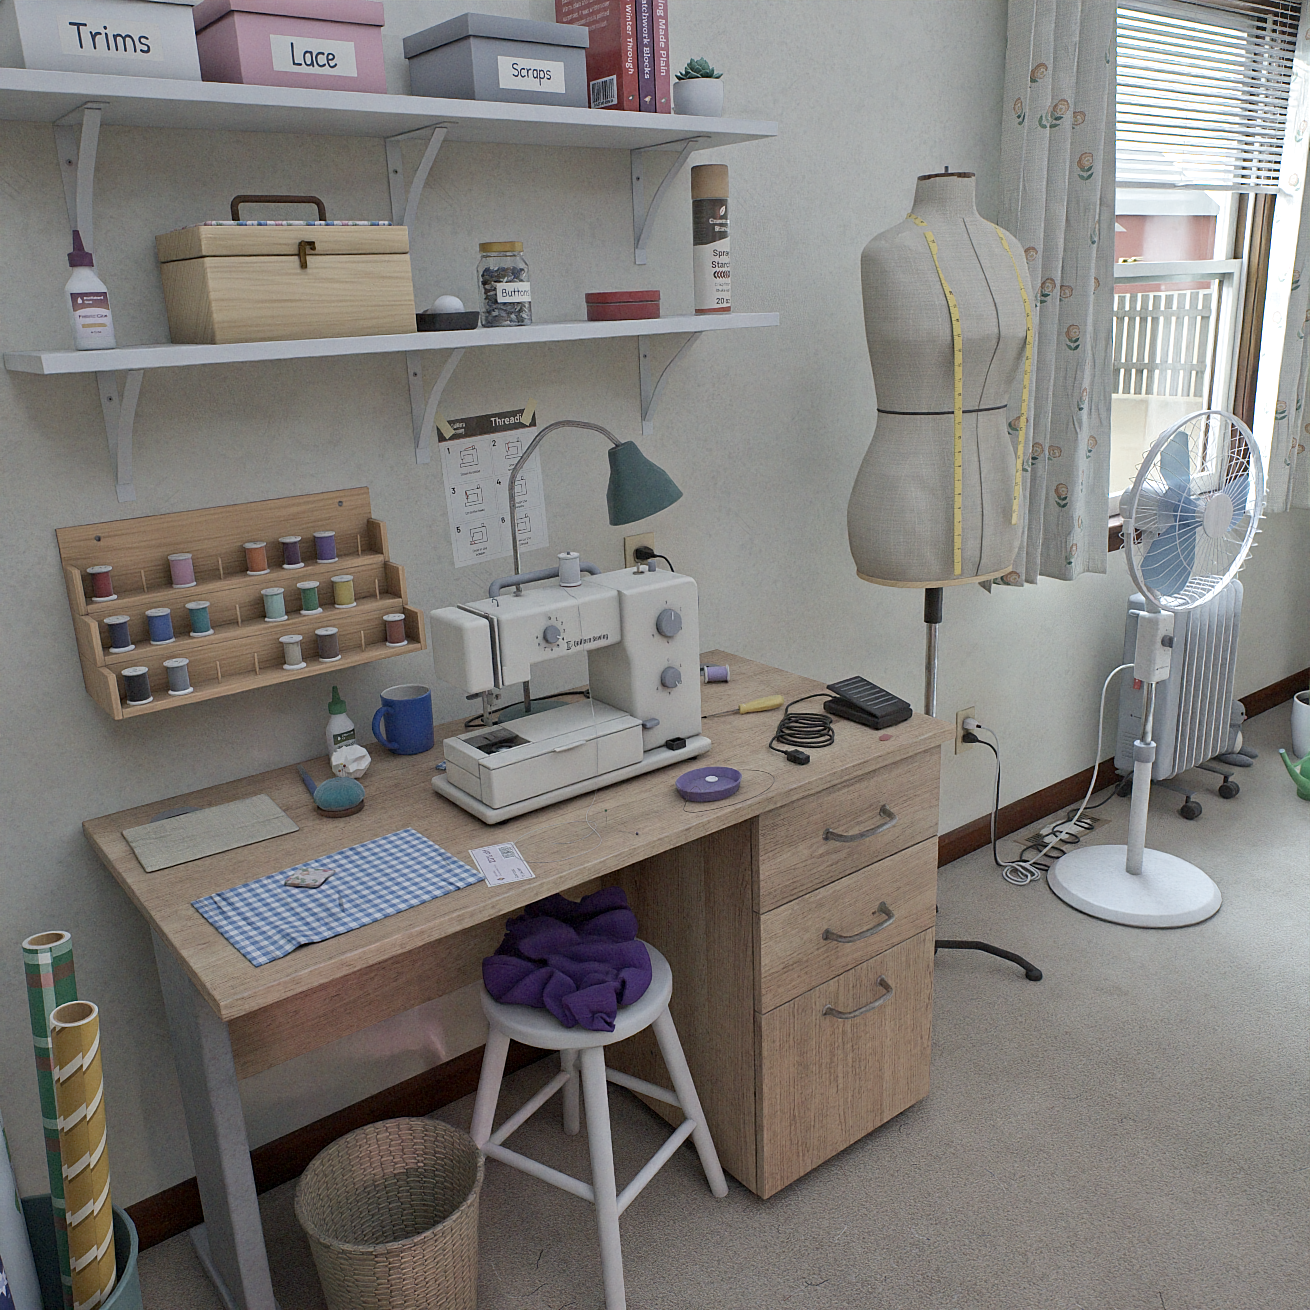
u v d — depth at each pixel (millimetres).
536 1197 1977
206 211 1640
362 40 1513
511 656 1603
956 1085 2210
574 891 2075
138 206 1586
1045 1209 1908
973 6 2469
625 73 1757
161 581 1698
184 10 1380
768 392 2346
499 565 2050
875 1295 1759
